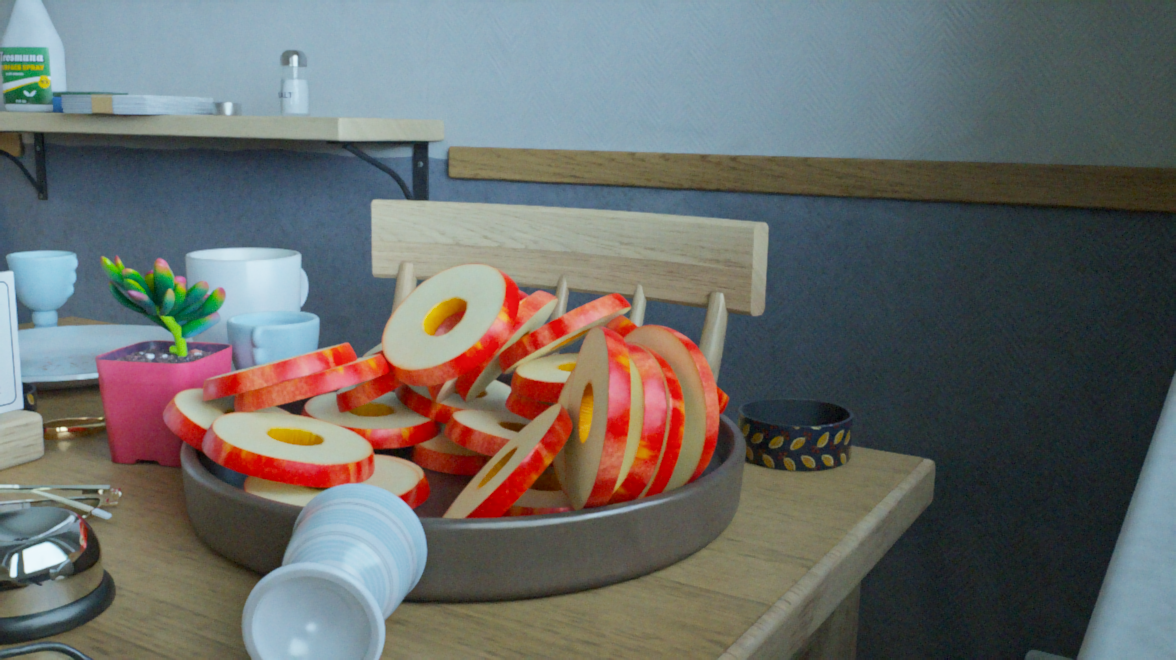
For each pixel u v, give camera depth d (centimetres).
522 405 53.5
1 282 57.6
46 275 89.3
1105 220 106.4
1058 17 106.0
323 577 34.2
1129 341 106.8
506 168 140.7
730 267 90.1
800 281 123.3
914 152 114.9
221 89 167.0
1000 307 112.6
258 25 161.1
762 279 89.7
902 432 119.7
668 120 129.0
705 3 124.6
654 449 44.7
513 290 54.3
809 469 59.4
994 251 112.1
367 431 56.2
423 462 56.7
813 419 65.1
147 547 47.2
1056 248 109.0
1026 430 113.0
